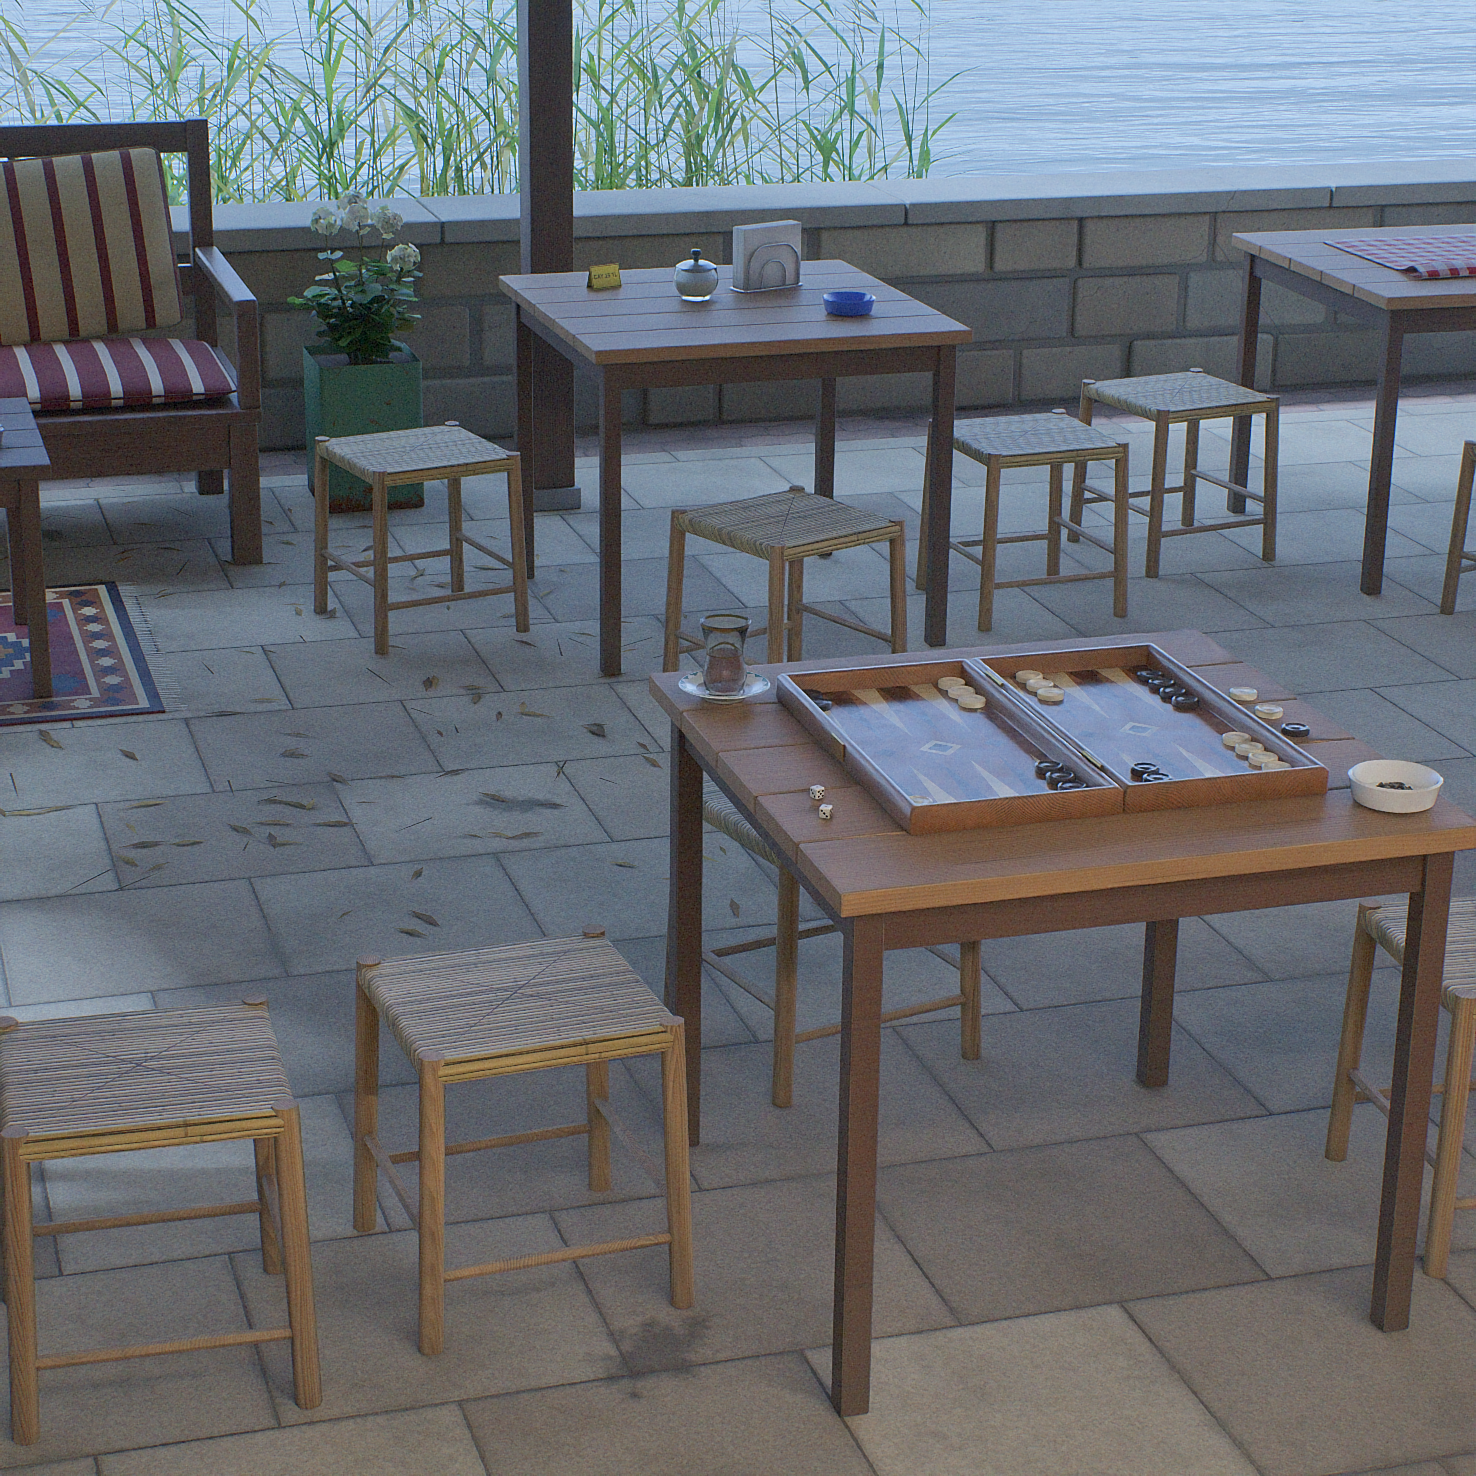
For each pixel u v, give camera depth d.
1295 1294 3.623
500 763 5.337
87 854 4.907
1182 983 4.478
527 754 5.383
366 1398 3.381
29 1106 3.254
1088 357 7.973
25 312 6.644
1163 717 3.630
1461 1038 3.571
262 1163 3.582
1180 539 6.770
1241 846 3.254
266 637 6.008
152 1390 3.391
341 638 6.008
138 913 4.679
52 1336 3.497
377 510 5.829
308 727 5.504
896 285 7.748
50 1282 3.613
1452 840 3.316
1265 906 3.309
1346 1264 3.693
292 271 7.279
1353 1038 3.884
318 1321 3.536
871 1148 3.250
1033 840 3.263
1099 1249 3.720
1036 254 7.822
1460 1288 3.641
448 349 7.459
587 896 4.766
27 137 6.683
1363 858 3.290
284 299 7.295
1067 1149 3.971
